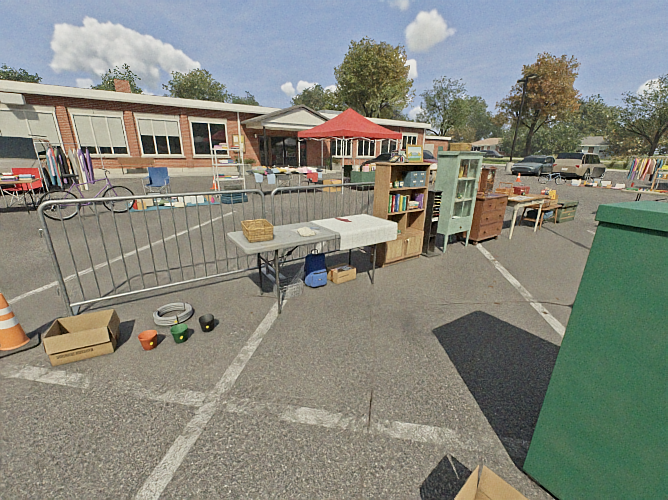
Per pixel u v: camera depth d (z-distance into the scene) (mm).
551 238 5651
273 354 2309
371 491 1395
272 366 2182
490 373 2158
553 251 4897
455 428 1723
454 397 1940
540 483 1406
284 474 1460
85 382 1998
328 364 2214
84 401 1851
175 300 3086
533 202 5690
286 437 1648
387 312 2943
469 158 4412
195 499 1349
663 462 1032
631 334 1046
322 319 2798
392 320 2806
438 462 1532
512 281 3717
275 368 2162
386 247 3953
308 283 3421
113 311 2414
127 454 1539
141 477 1434
